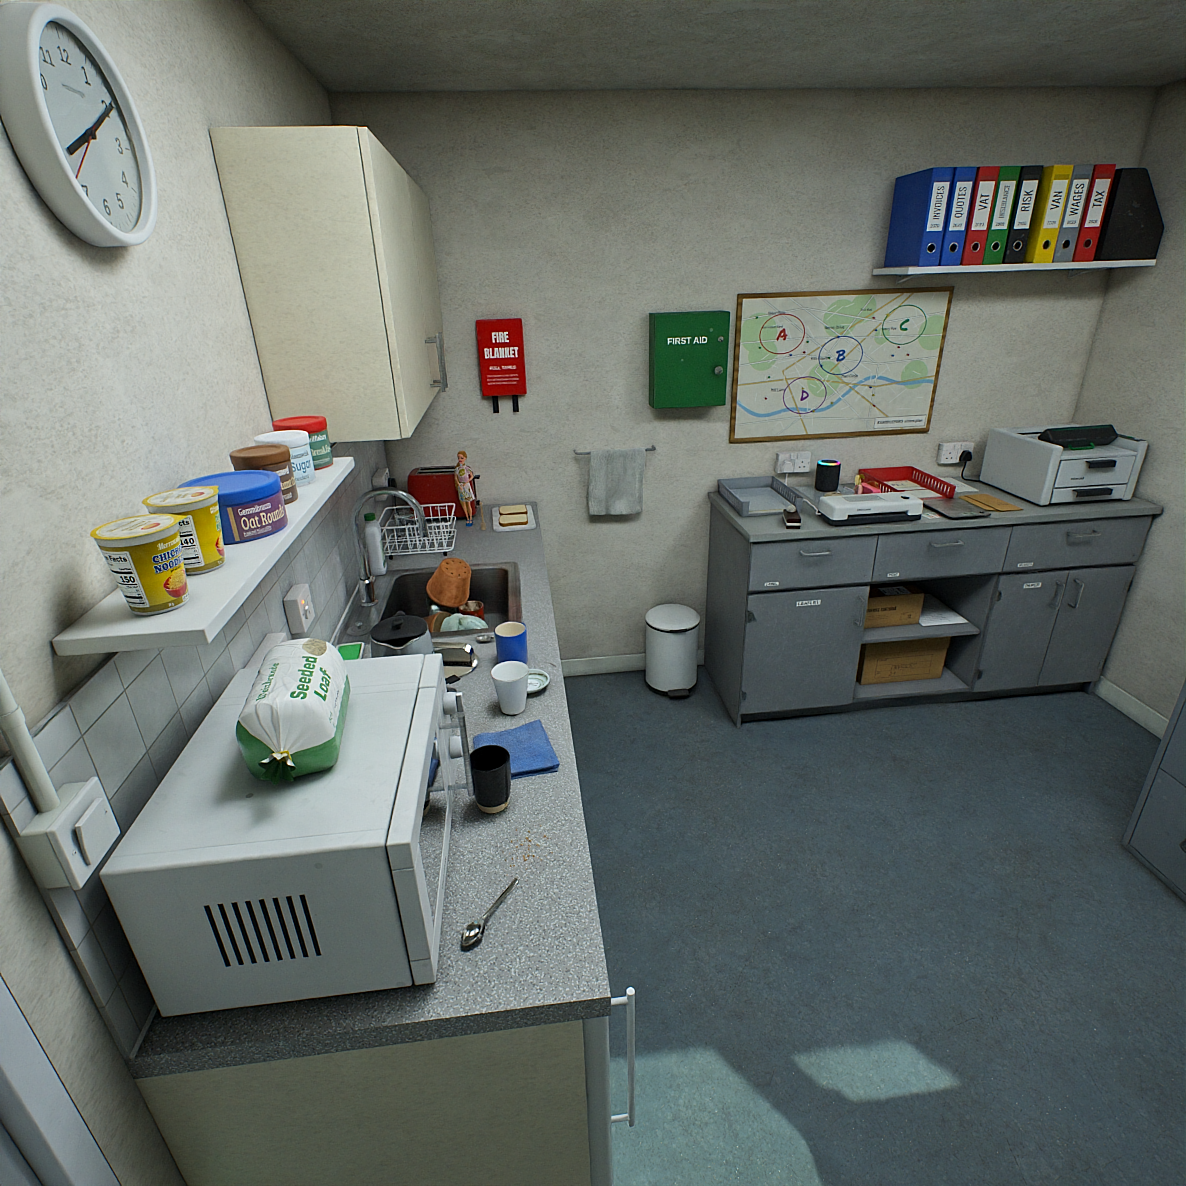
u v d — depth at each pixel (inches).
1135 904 81.22
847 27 73.16
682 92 95.51
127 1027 33.49
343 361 59.38
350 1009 35.51
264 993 34.96
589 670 131.82
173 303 44.35
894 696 116.41
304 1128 37.32
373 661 47.40
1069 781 100.87
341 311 57.77
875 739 111.27
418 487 105.87
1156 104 102.60
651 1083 64.77
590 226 101.02
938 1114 61.68
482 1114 38.63
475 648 70.24
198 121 50.16
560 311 105.33
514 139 95.50
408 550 94.77
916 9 68.72
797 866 87.94
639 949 77.74
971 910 81.14
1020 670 116.33
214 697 45.15
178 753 40.12
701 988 73.26
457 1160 40.18
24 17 29.93
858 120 99.38
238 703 43.07
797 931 79.25
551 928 39.59
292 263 55.91
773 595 104.79
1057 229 98.64
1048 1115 61.34
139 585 31.67
